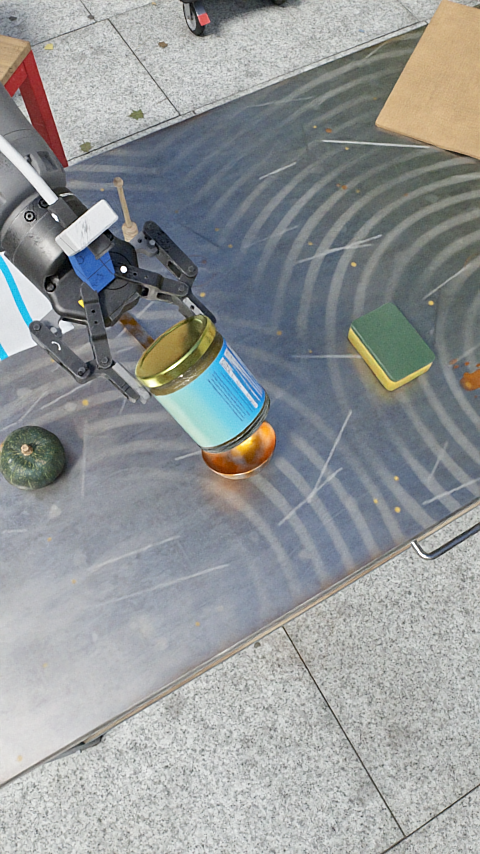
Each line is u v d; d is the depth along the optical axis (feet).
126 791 4.405
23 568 2.242
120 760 4.482
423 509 2.337
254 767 4.472
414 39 3.347
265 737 4.549
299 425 2.464
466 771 4.466
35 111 4.042
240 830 4.318
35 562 2.250
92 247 1.406
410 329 2.514
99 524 2.306
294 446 2.430
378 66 3.260
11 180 1.496
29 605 2.192
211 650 2.140
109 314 1.635
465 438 2.448
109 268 1.595
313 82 3.208
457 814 4.359
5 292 2.690
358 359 2.580
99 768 4.461
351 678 4.706
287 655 4.770
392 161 3.001
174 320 2.646
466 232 2.839
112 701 2.074
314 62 7.313
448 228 2.847
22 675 2.103
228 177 2.953
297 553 2.270
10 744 2.021
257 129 3.075
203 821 4.337
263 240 2.811
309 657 4.762
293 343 2.607
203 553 2.268
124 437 2.440
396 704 4.638
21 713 2.057
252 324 2.641
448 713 4.615
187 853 4.261
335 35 7.491
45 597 2.203
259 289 2.709
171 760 4.485
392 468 2.398
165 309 2.667
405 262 2.771
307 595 2.213
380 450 2.426
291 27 7.541
